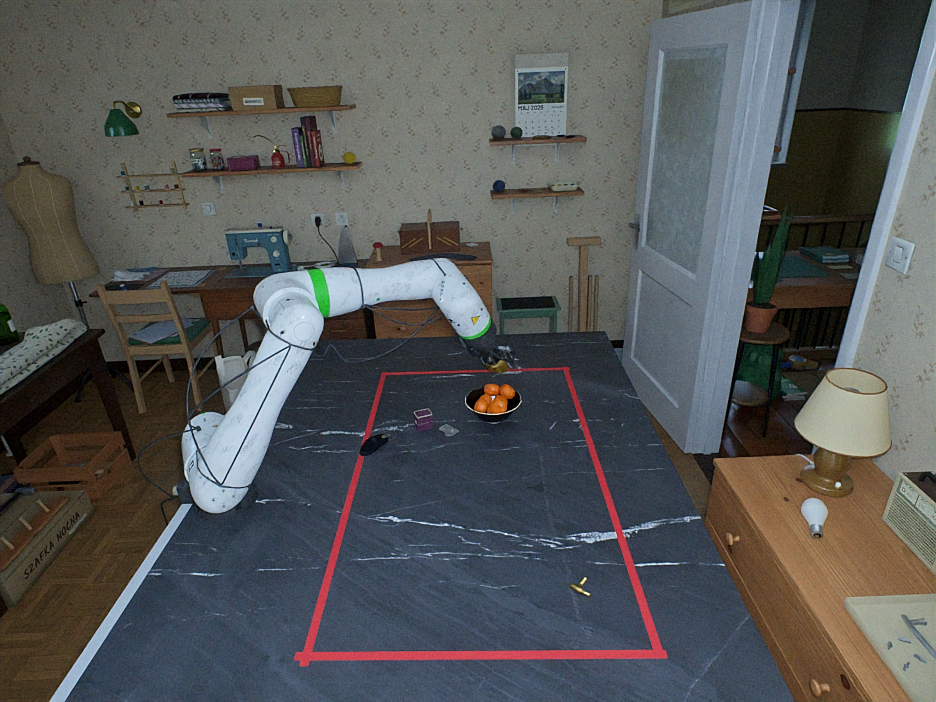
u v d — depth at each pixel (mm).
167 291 3191
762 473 1565
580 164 3495
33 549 2348
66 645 2080
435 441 1729
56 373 2546
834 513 1417
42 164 3445
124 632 1165
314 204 3574
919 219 1421
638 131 3419
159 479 2937
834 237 5677
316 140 3252
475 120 3377
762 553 1377
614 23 3172
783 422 3180
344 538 1379
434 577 1262
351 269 1441
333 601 1214
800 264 3251
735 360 2849
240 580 1275
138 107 3304
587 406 1874
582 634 1121
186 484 1480
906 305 1475
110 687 1060
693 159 2610
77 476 2749
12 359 2503
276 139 3405
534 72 3270
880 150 5001
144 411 3537
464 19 3152
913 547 1289
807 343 6208
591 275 3805
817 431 1402
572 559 1293
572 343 2308
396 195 3558
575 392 1958
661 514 1411
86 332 2792
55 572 2397
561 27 3176
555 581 1239
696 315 2691
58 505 2554
